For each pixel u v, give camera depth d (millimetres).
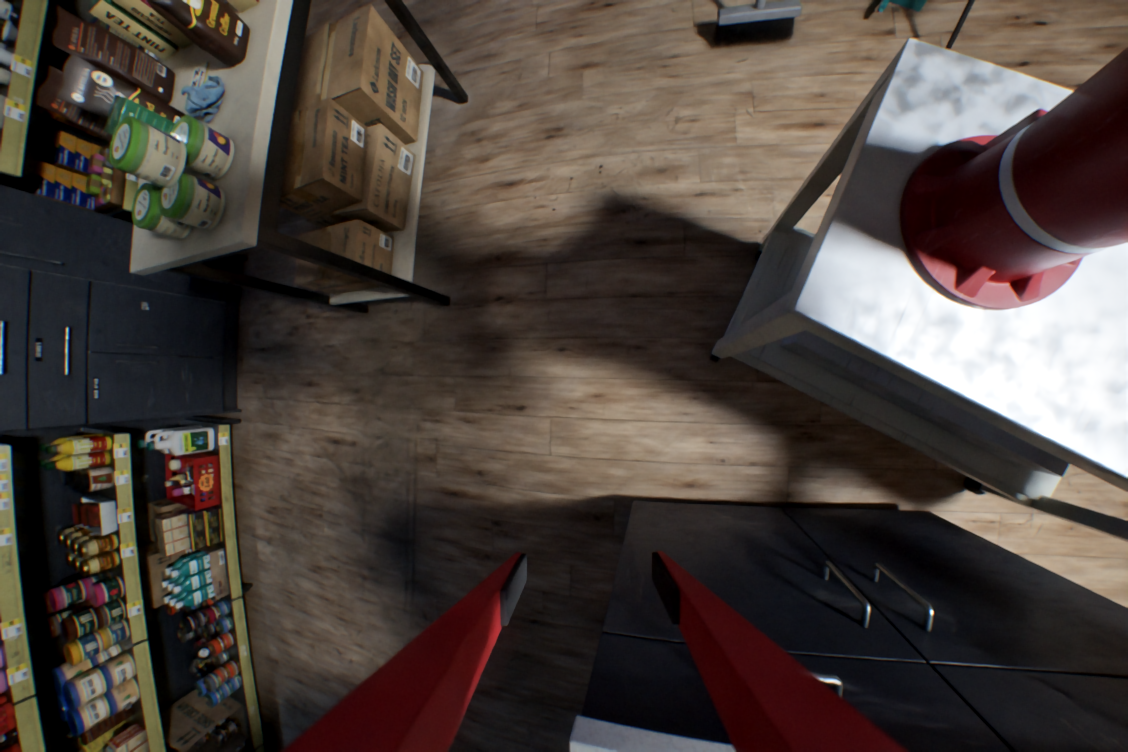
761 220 990
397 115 956
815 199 609
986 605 423
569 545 1144
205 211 508
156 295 1191
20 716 814
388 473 1324
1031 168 206
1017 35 781
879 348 328
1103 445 270
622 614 475
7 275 809
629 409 1094
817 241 368
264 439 1529
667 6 1043
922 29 848
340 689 1441
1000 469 659
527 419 1174
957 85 299
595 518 1122
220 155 510
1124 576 732
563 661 1153
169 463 1325
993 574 496
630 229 1088
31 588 1016
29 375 864
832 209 357
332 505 1410
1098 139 162
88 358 1001
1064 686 283
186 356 1412
